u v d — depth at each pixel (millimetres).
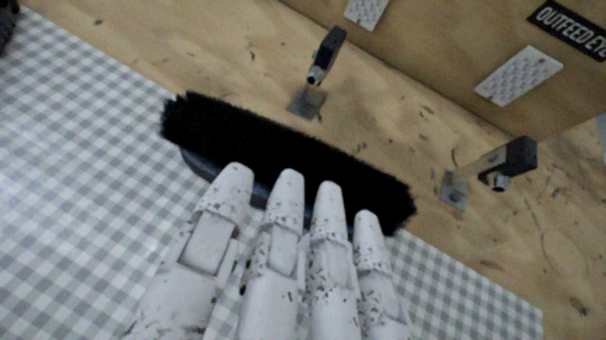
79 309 145
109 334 143
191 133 153
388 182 163
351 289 70
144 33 247
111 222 168
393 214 153
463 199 251
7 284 142
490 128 315
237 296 167
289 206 77
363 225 97
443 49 277
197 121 156
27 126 181
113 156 187
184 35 258
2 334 133
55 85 200
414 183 247
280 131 166
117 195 176
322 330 57
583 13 207
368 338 67
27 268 147
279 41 290
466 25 250
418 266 208
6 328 134
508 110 296
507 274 227
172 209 181
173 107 164
